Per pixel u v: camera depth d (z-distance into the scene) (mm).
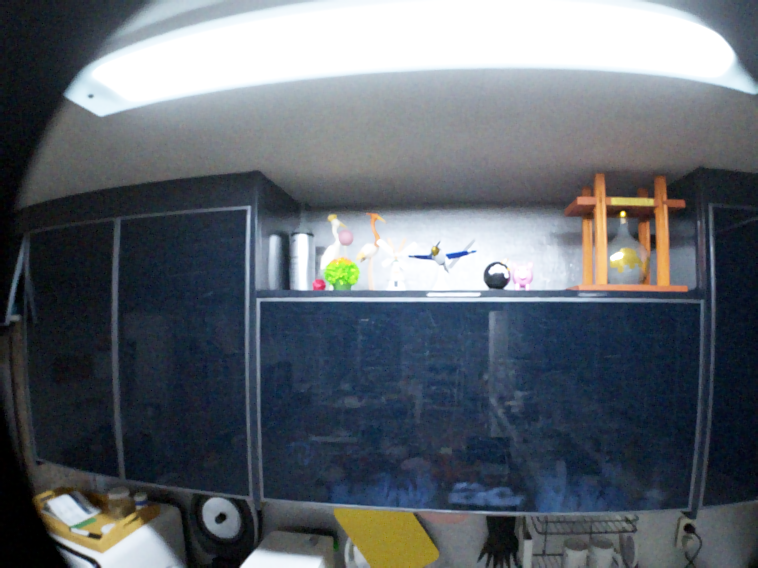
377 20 437
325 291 943
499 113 688
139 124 675
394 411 933
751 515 1162
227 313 969
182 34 428
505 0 398
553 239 1221
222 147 814
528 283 944
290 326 954
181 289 981
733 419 855
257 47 476
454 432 920
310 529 1310
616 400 883
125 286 999
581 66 514
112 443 1012
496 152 861
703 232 857
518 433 906
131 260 996
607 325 883
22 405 1442
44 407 1039
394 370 931
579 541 1127
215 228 970
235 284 966
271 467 964
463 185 1084
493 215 1237
